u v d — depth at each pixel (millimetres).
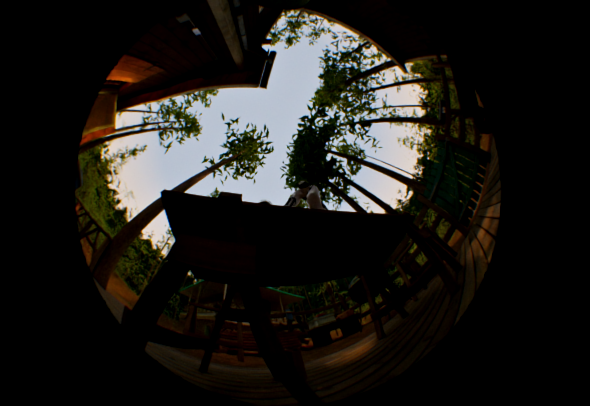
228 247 280
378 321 470
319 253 708
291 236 600
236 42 638
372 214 667
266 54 1141
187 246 235
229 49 729
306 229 596
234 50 766
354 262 882
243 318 531
